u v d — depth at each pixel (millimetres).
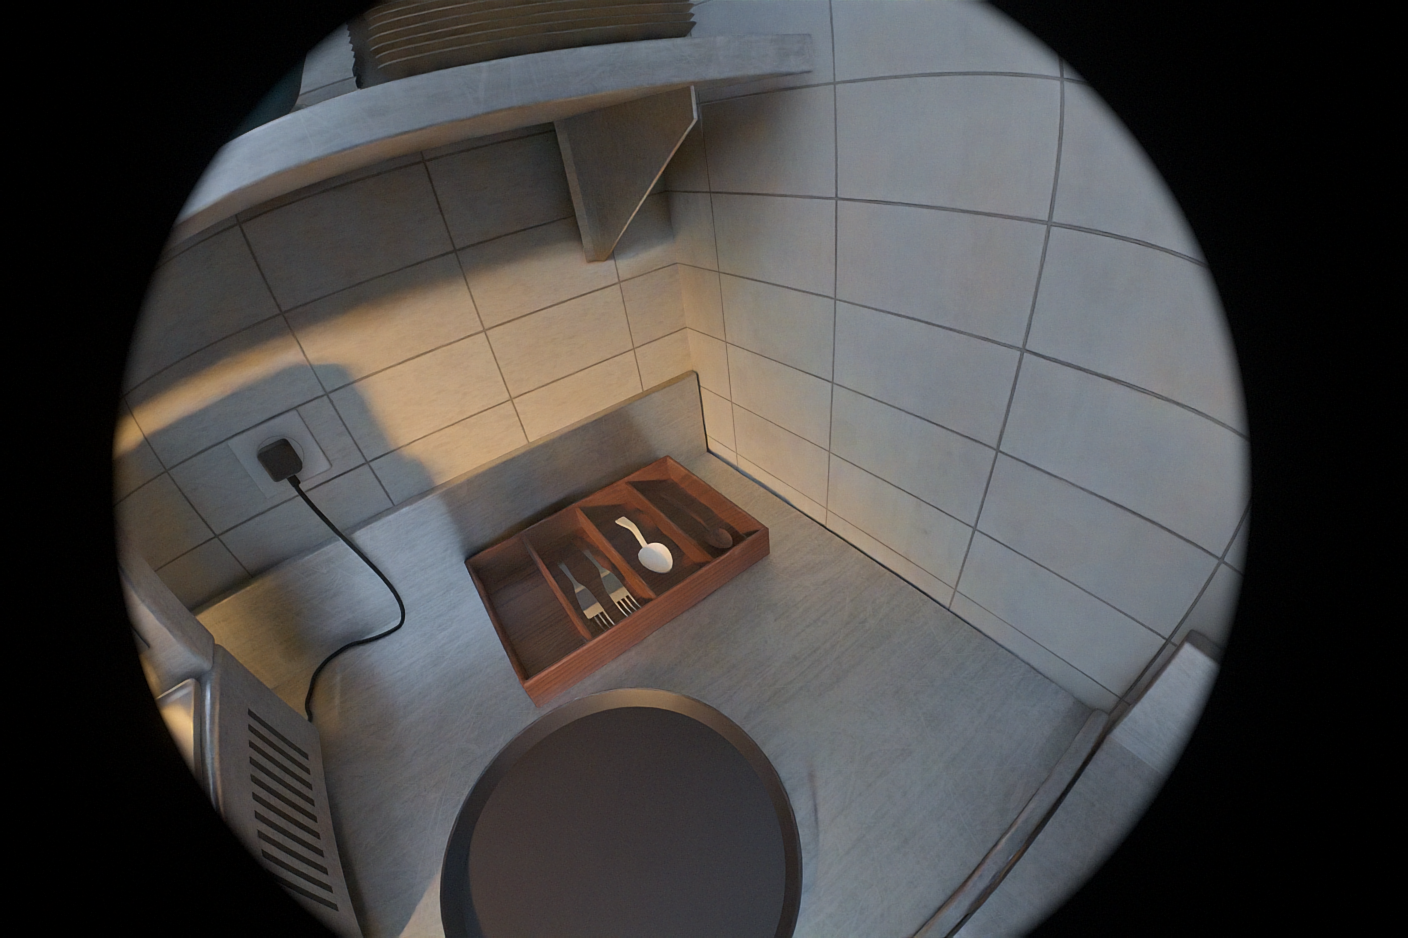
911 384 485
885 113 372
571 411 734
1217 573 303
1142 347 299
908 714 485
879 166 401
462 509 677
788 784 452
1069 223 303
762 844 410
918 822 405
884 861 386
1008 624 512
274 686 617
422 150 466
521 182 555
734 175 546
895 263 436
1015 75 278
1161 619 359
